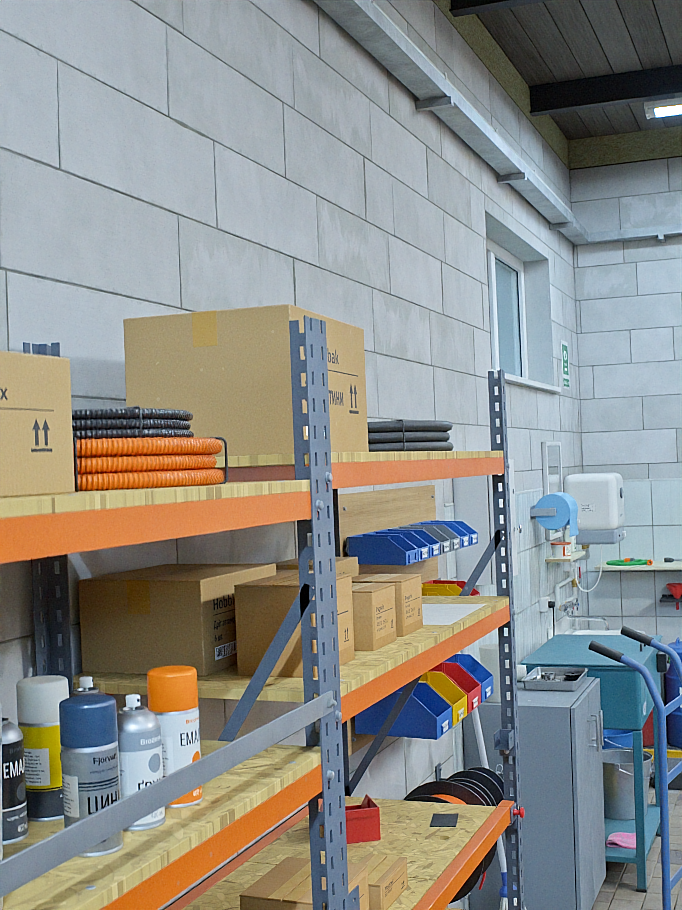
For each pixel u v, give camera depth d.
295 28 3.049
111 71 2.189
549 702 4.219
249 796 1.471
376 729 3.145
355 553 3.166
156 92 2.347
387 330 3.654
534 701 4.248
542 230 6.106
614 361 6.888
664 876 3.459
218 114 2.605
